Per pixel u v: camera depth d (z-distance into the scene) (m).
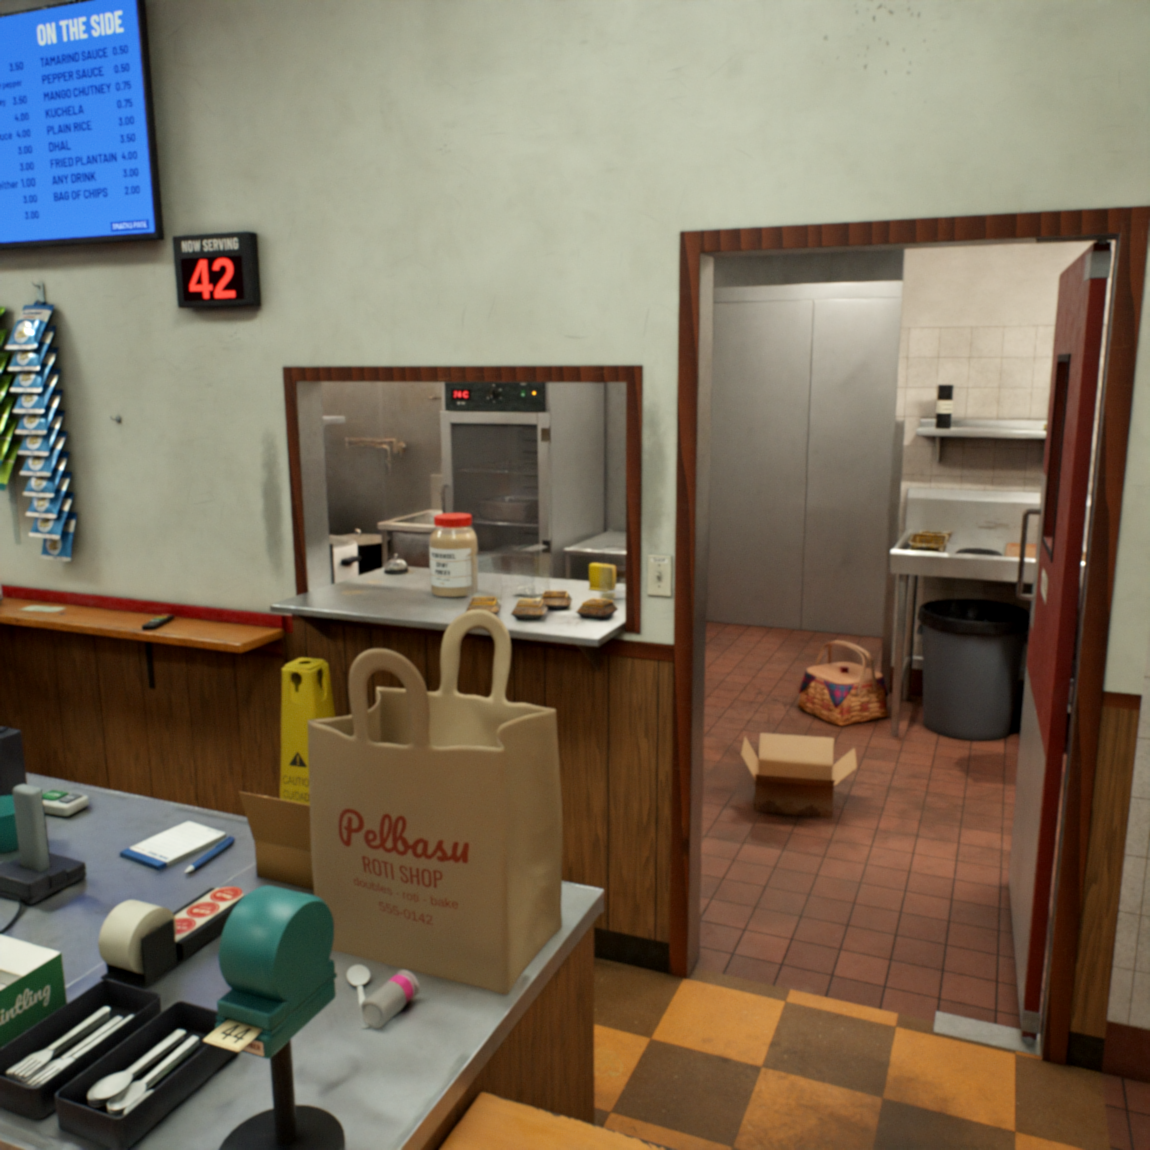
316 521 3.373
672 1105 2.554
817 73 2.486
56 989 1.396
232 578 3.475
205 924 1.581
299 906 1.101
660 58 2.622
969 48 2.354
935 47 2.380
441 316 2.993
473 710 1.646
